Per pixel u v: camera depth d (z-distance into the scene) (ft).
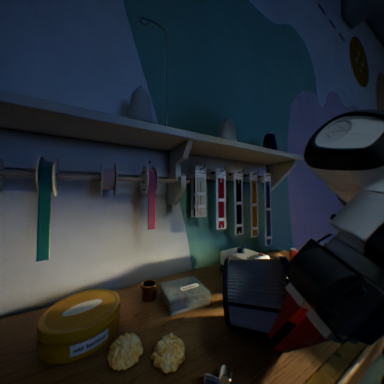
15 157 1.301
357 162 0.597
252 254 1.860
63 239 1.475
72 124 1.211
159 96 1.969
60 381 0.809
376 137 0.566
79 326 0.953
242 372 0.849
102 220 1.629
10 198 1.321
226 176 2.351
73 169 1.481
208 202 2.255
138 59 1.863
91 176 1.349
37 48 1.438
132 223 1.765
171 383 0.799
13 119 1.131
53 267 1.434
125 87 1.783
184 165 2.030
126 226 1.735
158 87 1.967
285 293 0.948
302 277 0.553
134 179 1.512
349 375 0.836
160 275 1.892
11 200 1.324
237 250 1.921
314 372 0.847
